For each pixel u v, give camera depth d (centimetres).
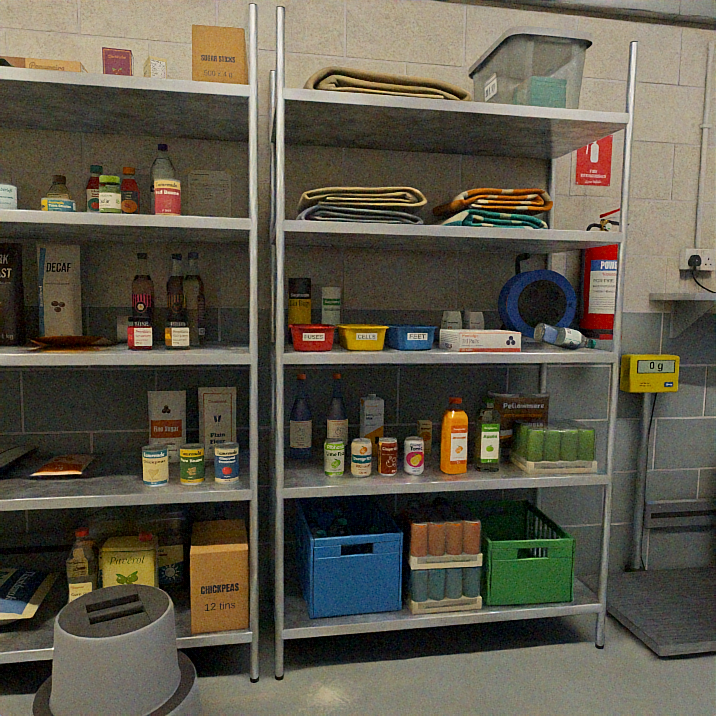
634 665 192.6
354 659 193.7
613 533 255.0
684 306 243.2
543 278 204.8
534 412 217.8
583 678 185.6
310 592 186.2
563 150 218.1
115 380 213.5
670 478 257.2
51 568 216.1
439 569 191.6
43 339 174.4
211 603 178.4
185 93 162.6
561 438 197.4
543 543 196.8
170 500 171.6
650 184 242.0
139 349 179.6
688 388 254.4
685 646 195.2
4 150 200.0
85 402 212.5
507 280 235.4
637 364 238.1
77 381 211.3
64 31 199.7
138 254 195.4
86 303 209.5
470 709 170.8
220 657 193.8
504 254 234.2
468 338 185.1
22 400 209.0
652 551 259.2
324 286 223.2
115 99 168.4
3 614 175.8
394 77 177.8
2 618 175.2
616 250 224.0
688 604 220.5
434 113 177.0
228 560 178.3
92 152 204.8
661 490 257.0
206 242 208.4
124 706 135.2
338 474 188.0
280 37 164.2
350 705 171.7
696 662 194.7
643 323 247.6
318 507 224.4
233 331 219.0
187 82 161.4
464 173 228.2
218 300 217.2
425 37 220.5
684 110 241.4
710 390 256.3
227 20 208.2
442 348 198.4
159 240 203.4
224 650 197.6
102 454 211.9
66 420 211.9
